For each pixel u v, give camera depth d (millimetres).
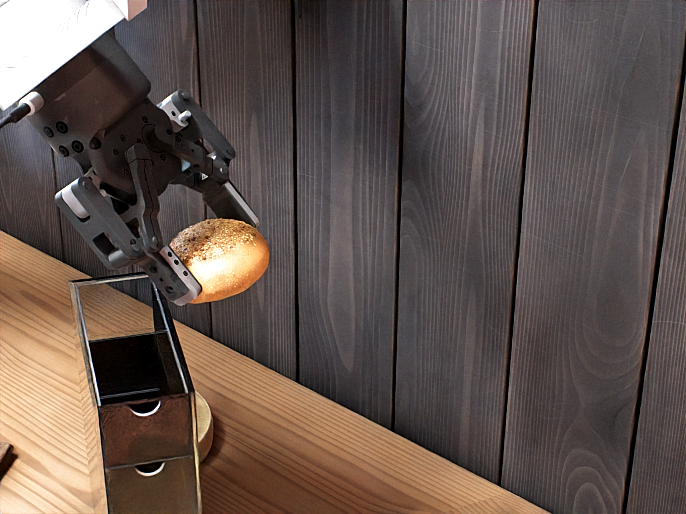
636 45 946
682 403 1035
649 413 1060
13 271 1531
